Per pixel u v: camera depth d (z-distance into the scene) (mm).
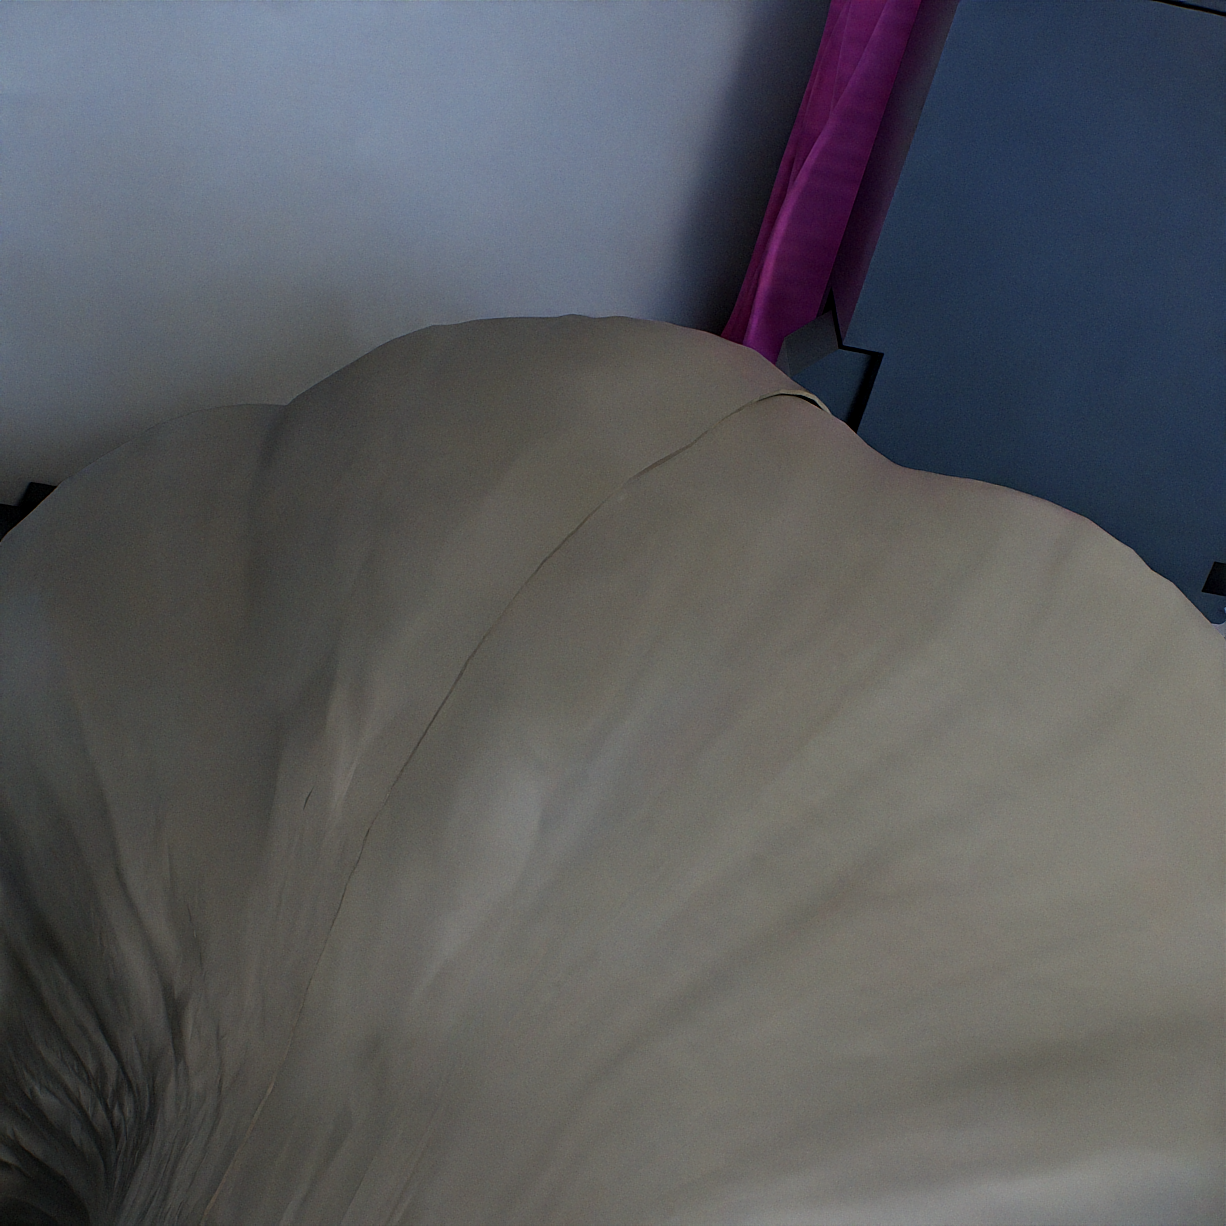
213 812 94
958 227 286
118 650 99
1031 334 293
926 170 283
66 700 99
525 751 92
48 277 330
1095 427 299
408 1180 85
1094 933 99
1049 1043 96
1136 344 294
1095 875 100
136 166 323
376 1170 85
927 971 97
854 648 99
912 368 294
